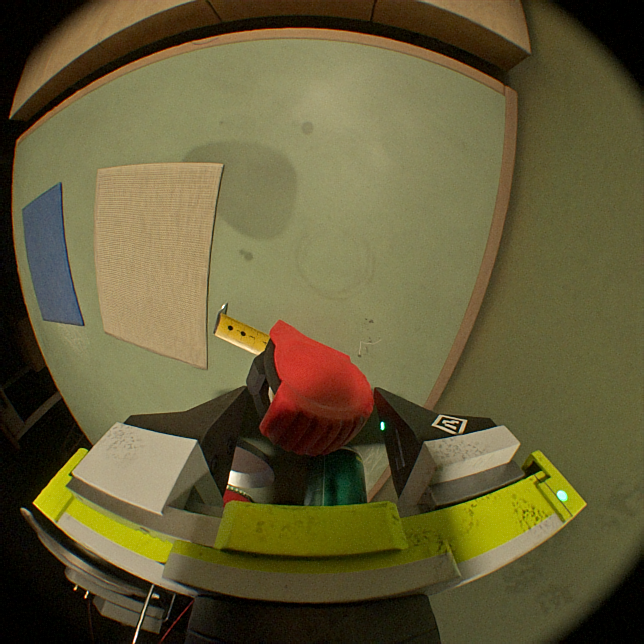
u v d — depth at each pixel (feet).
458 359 0.582
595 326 0.189
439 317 0.502
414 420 0.264
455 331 0.515
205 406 0.291
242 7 0.184
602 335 0.174
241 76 0.290
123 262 0.461
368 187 0.396
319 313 0.513
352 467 0.628
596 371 0.177
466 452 0.185
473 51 0.228
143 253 0.451
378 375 0.578
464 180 0.369
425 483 0.189
